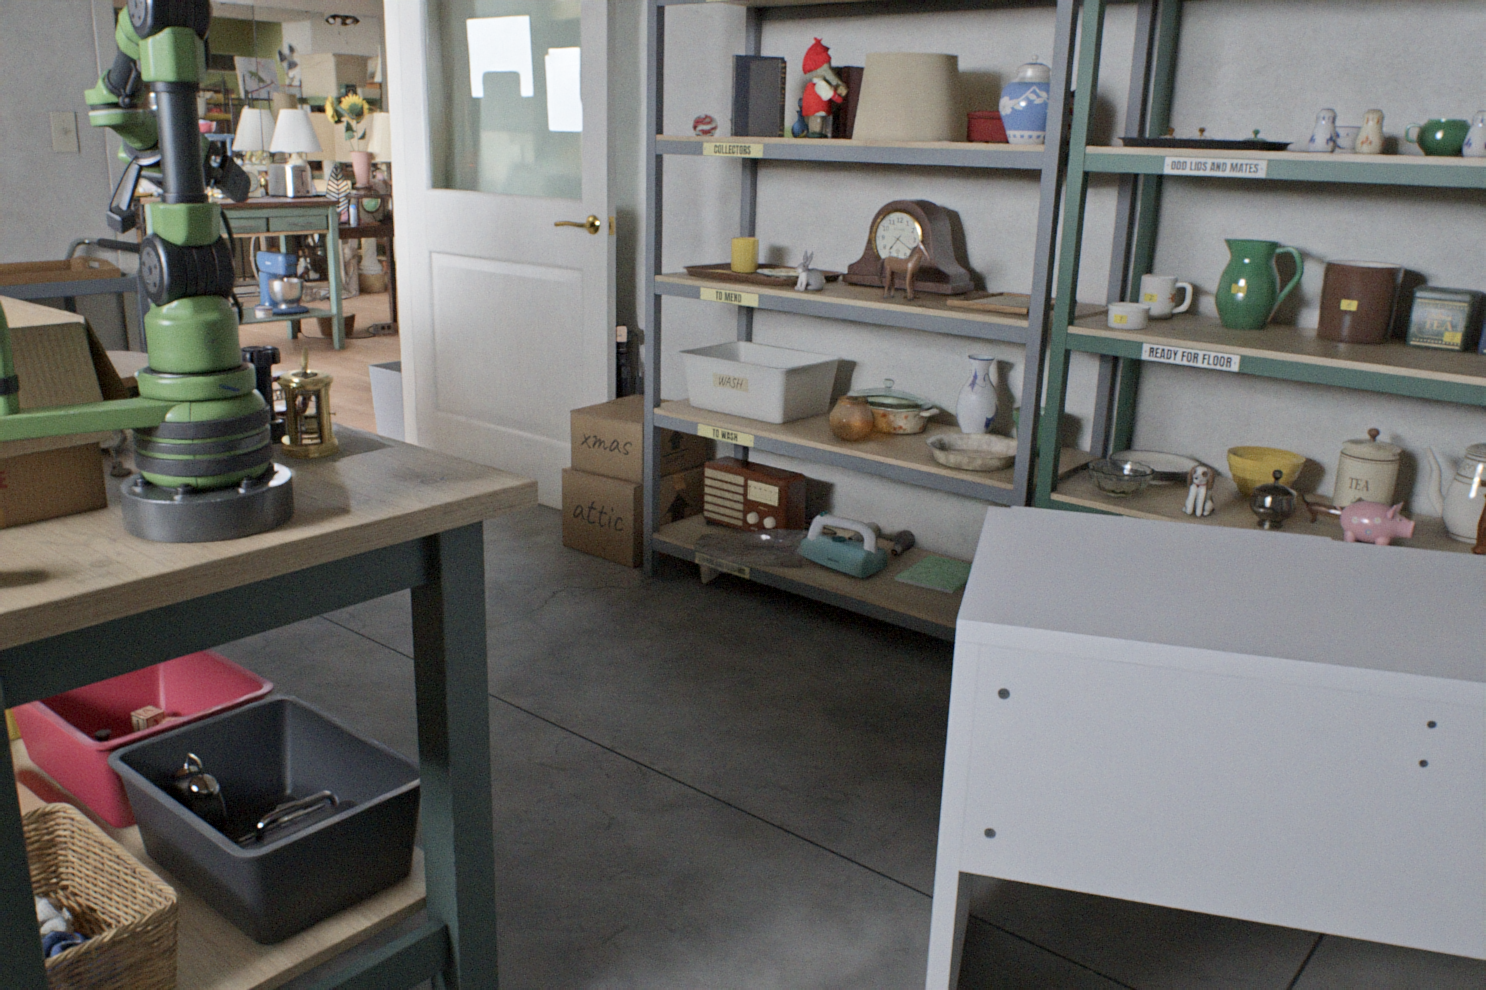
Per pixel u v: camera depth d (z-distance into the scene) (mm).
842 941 2035
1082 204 2623
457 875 1664
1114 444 3106
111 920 1624
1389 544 2447
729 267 3641
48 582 1168
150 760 1798
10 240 3532
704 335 3969
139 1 1180
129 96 1315
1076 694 1447
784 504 3545
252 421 1314
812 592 3305
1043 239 2679
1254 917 1461
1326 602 1548
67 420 1220
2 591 1142
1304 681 1371
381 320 8564
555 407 4226
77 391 1321
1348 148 2519
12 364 1193
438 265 4486
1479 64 2475
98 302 3757
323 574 1429
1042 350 2748
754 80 3193
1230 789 1427
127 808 1853
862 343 3581
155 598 1203
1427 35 2523
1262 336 2619
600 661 3097
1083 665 1435
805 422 3426
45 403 1295
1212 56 2803
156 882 1521
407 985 1661
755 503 3603
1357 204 2672
